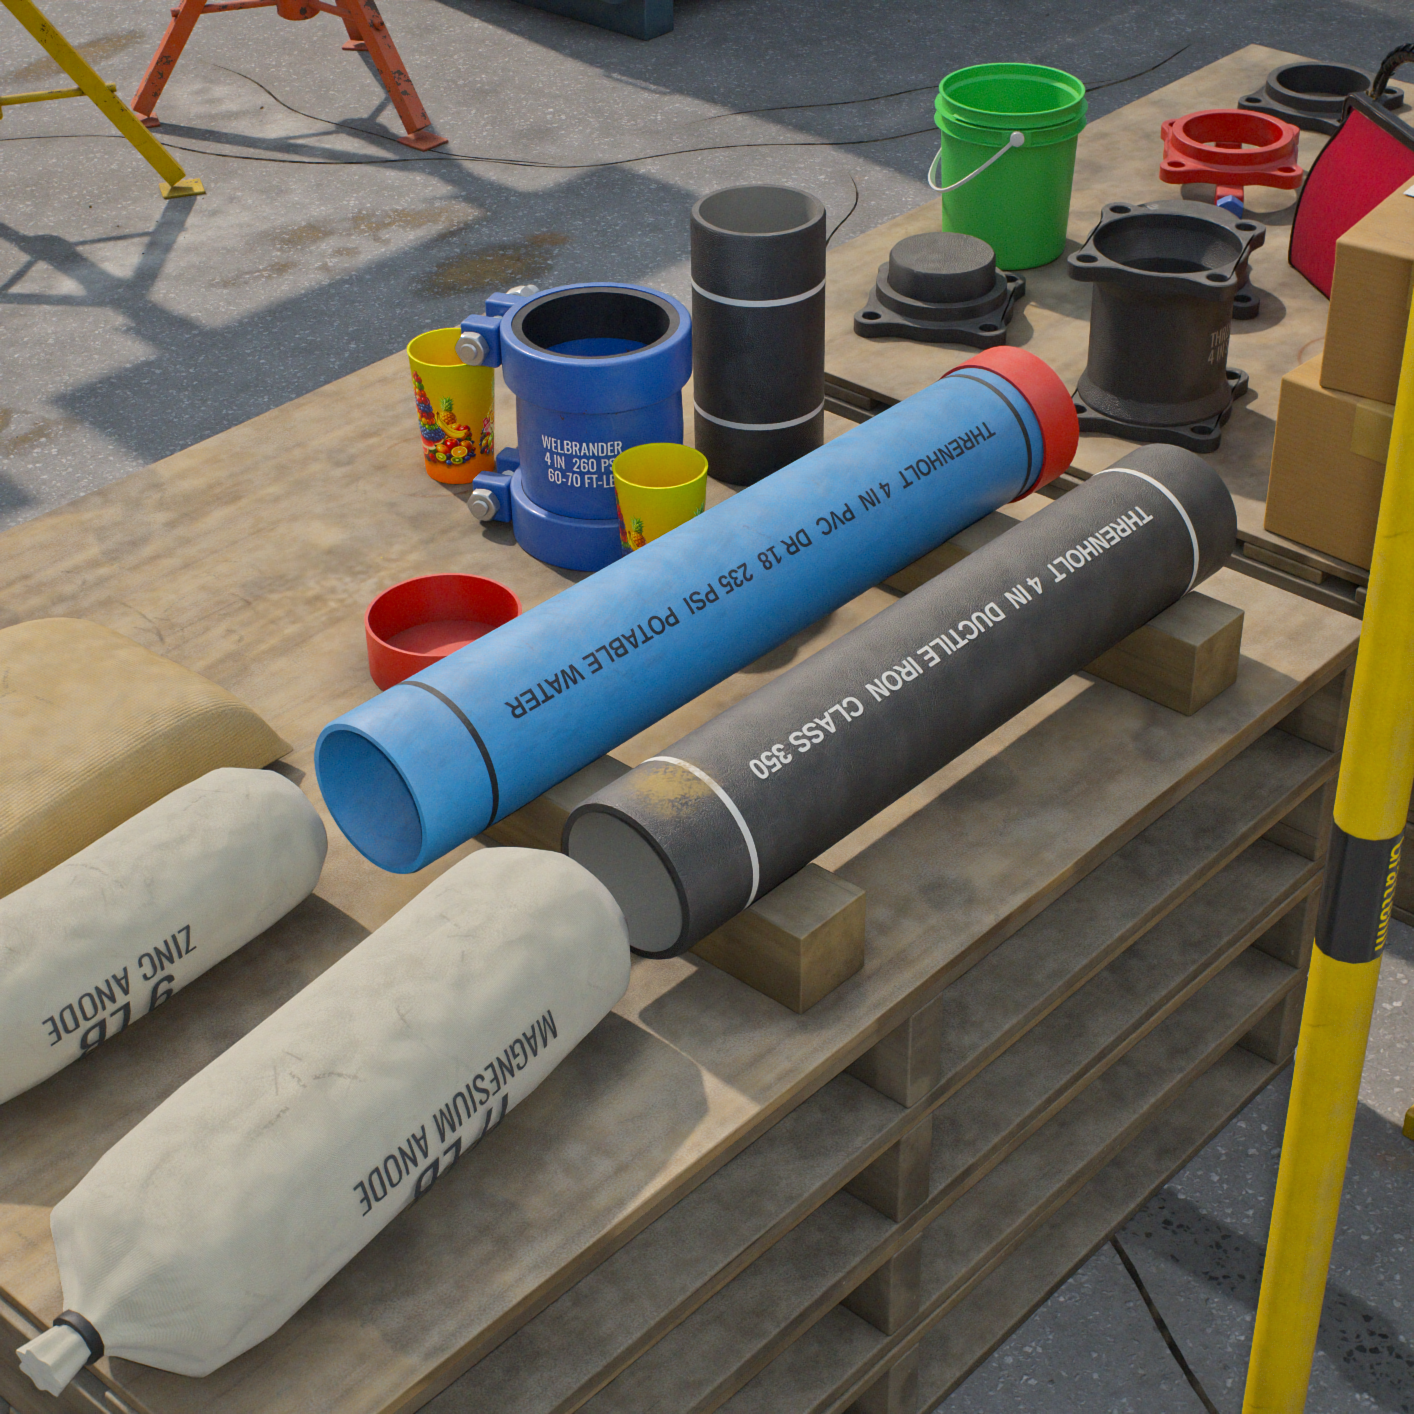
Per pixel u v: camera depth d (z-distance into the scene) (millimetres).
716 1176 1776
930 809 1933
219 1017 1746
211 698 1935
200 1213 1422
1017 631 1875
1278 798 2135
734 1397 1921
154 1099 1679
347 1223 1480
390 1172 1503
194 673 1967
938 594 1879
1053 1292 2180
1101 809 1929
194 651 2135
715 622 1917
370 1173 1487
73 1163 1630
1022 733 2015
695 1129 1647
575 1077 1690
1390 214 2359
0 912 1673
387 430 2459
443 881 1668
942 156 3018
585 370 2120
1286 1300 1550
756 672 2094
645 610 1884
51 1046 1638
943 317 2864
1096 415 2683
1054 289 2987
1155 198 3206
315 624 2167
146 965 1686
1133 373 2644
